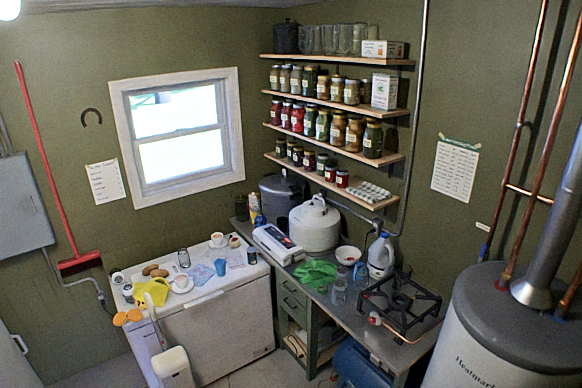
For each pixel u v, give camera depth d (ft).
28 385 5.759
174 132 6.918
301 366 7.491
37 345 6.450
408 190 5.639
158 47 5.843
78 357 7.154
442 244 5.324
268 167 8.431
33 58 4.710
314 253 6.913
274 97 7.756
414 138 5.170
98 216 6.370
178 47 6.059
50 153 5.414
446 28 4.174
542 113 3.502
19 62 4.548
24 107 4.897
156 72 6.010
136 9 5.341
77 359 7.154
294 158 7.157
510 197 4.138
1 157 4.830
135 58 5.682
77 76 5.219
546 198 3.472
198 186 7.445
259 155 8.138
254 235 7.215
